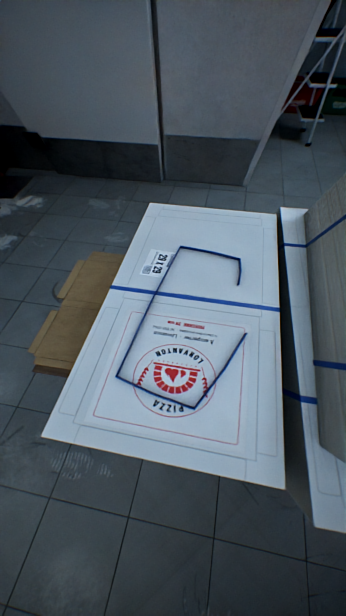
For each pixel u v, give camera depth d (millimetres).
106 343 338
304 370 312
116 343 338
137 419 282
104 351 331
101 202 1410
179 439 270
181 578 558
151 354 327
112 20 761
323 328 316
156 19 772
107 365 320
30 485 660
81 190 1485
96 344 337
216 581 554
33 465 686
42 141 1309
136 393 299
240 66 865
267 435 271
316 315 342
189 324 353
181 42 823
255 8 715
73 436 273
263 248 440
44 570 569
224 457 260
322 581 552
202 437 270
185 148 1263
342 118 2045
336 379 266
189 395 296
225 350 329
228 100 989
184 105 1038
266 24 745
